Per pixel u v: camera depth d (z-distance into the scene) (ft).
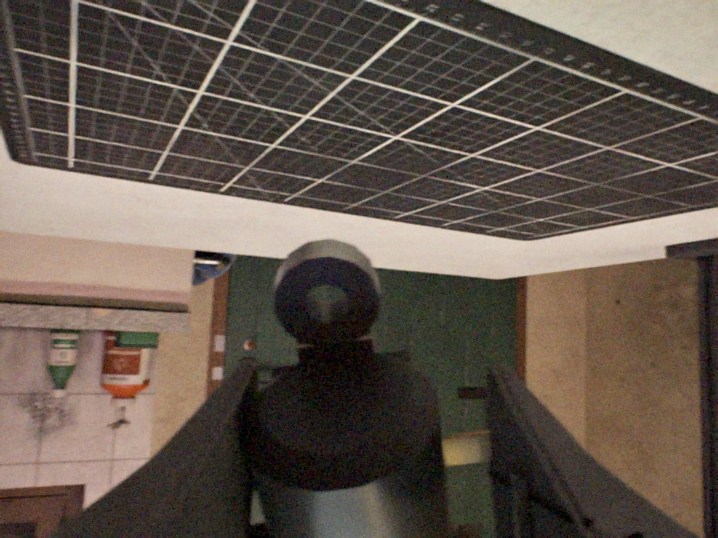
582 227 1.637
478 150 1.019
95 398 4.290
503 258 2.345
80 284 2.634
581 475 0.212
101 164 1.208
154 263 2.775
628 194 1.266
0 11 0.630
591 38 0.647
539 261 2.386
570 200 1.340
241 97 0.833
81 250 2.648
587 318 6.361
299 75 0.754
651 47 0.661
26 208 1.742
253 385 0.300
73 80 0.800
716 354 1.770
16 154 1.163
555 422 0.247
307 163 1.139
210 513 0.230
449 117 0.874
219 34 0.659
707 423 1.781
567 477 0.210
